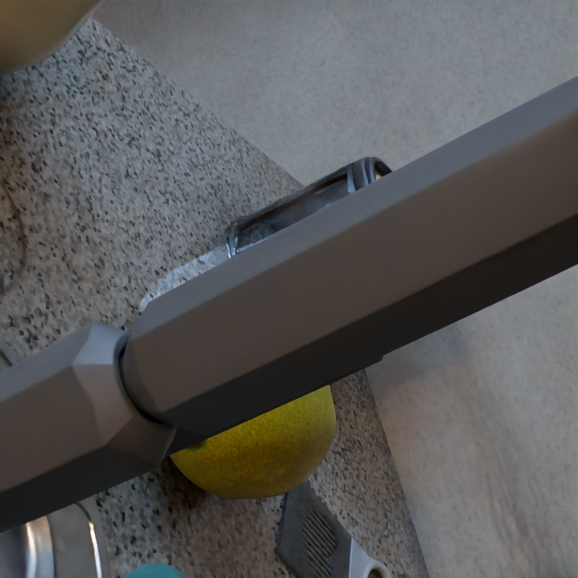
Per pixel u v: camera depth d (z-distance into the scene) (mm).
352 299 101
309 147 759
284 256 105
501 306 631
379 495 581
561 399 590
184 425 115
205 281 114
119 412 114
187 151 554
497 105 680
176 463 362
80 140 438
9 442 119
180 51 876
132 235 444
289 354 105
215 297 107
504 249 95
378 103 737
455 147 102
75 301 373
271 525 436
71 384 114
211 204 550
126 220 445
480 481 601
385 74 742
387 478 609
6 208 357
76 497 126
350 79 759
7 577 244
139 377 112
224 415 115
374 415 642
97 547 271
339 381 610
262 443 347
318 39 790
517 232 94
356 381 640
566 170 92
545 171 92
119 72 515
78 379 114
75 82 460
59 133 422
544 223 93
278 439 350
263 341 105
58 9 336
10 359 275
